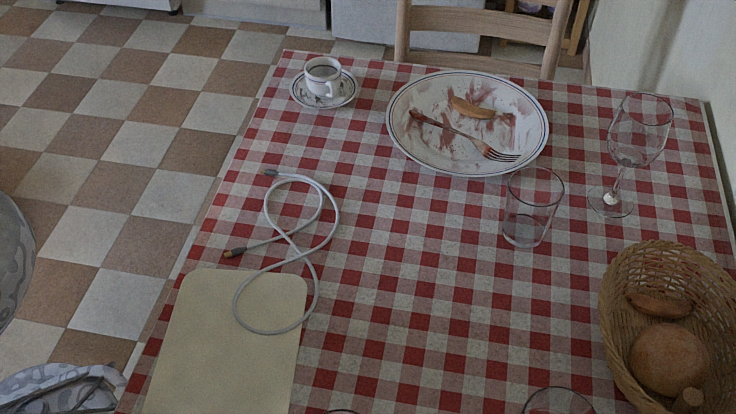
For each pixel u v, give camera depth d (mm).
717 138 1078
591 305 849
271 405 755
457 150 1034
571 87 1149
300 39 2573
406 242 918
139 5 2596
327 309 845
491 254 904
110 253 1869
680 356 736
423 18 1398
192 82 2392
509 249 910
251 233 928
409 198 973
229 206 962
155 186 2044
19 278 821
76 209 1980
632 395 725
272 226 937
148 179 2064
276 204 965
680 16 1369
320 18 2582
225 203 966
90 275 1817
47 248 1880
